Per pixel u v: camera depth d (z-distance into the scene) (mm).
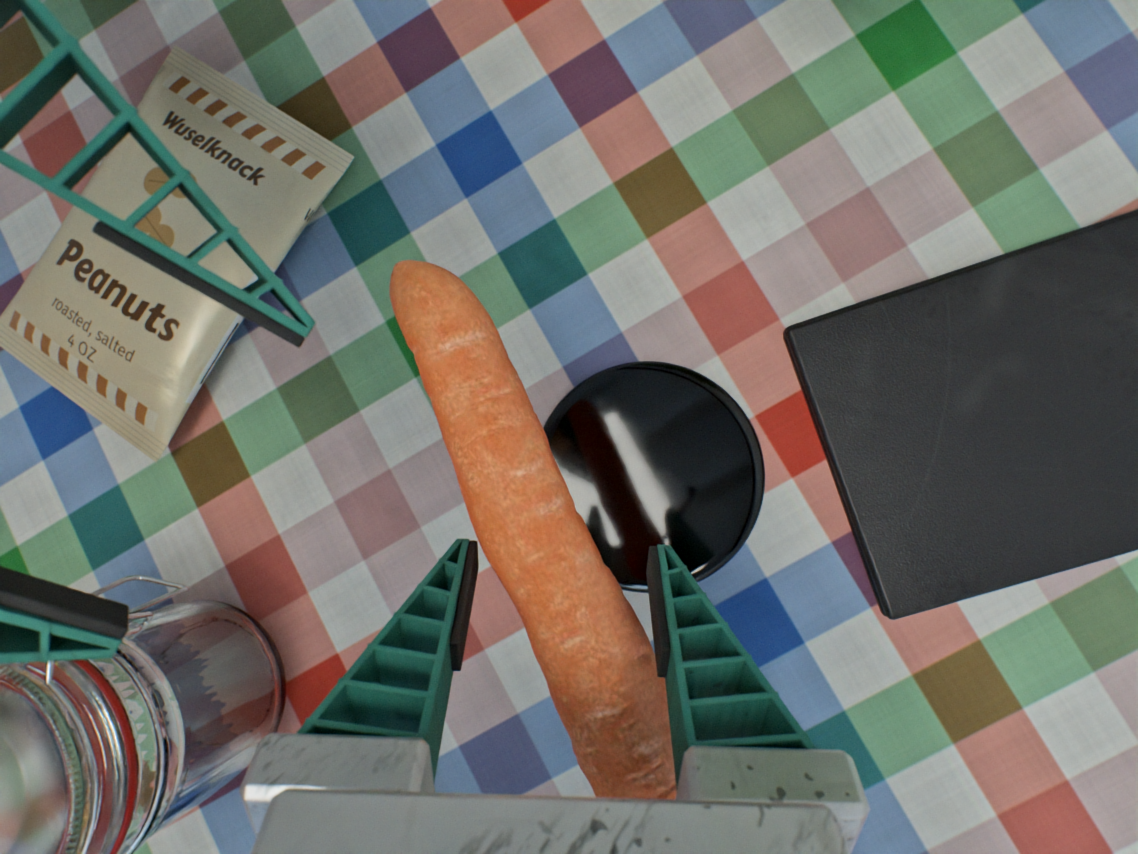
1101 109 302
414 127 344
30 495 357
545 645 163
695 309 319
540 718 315
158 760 239
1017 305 290
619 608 165
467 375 166
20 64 376
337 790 105
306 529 336
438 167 340
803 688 301
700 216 322
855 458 294
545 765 313
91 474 353
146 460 350
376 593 329
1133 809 281
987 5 311
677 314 320
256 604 336
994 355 290
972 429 289
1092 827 283
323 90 351
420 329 168
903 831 292
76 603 113
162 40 366
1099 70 303
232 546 340
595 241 327
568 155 332
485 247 334
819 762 123
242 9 361
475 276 334
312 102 352
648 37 331
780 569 306
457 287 171
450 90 342
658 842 99
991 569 284
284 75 355
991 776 289
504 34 341
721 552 304
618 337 323
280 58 356
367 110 348
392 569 329
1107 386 283
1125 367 283
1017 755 288
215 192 321
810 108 319
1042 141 304
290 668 332
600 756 158
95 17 372
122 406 330
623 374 315
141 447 331
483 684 319
